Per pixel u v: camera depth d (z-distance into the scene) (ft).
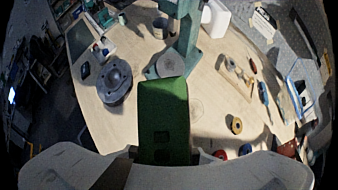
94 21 1.715
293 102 0.723
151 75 1.144
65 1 3.808
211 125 1.013
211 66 1.332
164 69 1.133
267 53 1.298
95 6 1.961
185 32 1.032
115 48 1.354
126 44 1.446
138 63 1.301
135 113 1.038
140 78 1.210
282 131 0.926
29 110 2.680
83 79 1.158
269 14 0.952
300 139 0.692
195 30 1.063
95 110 1.016
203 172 0.186
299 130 0.770
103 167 0.167
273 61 1.247
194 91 1.168
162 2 0.641
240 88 1.136
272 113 1.062
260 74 1.357
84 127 3.615
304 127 0.634
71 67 1.264
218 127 1.004
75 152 0.170
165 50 1.407
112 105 0.995
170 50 1.310
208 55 1.413
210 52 1.443
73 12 4.421
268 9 0.927
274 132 0.938
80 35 1.607
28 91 2.318
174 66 1.155
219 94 1.165
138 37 1.511
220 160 0.262
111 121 0.985
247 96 1.096
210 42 1.539
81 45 1.468
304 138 0.554
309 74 0.538
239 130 0.914
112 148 0.875
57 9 3.486
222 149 0.909
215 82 1.231
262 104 1.123
